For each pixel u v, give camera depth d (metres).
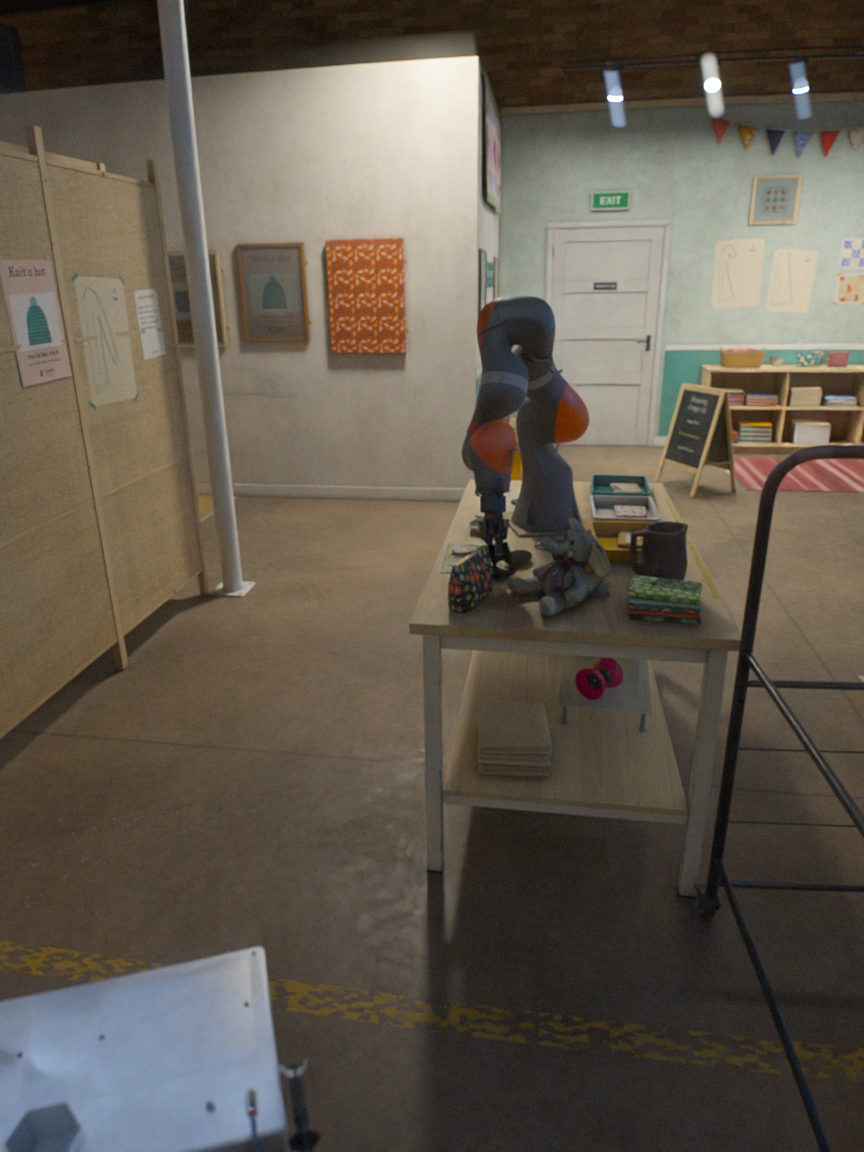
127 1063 0.807
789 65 6.486
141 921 2.065
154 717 3.051
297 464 6.086
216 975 0.912
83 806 2.532
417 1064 1.669
